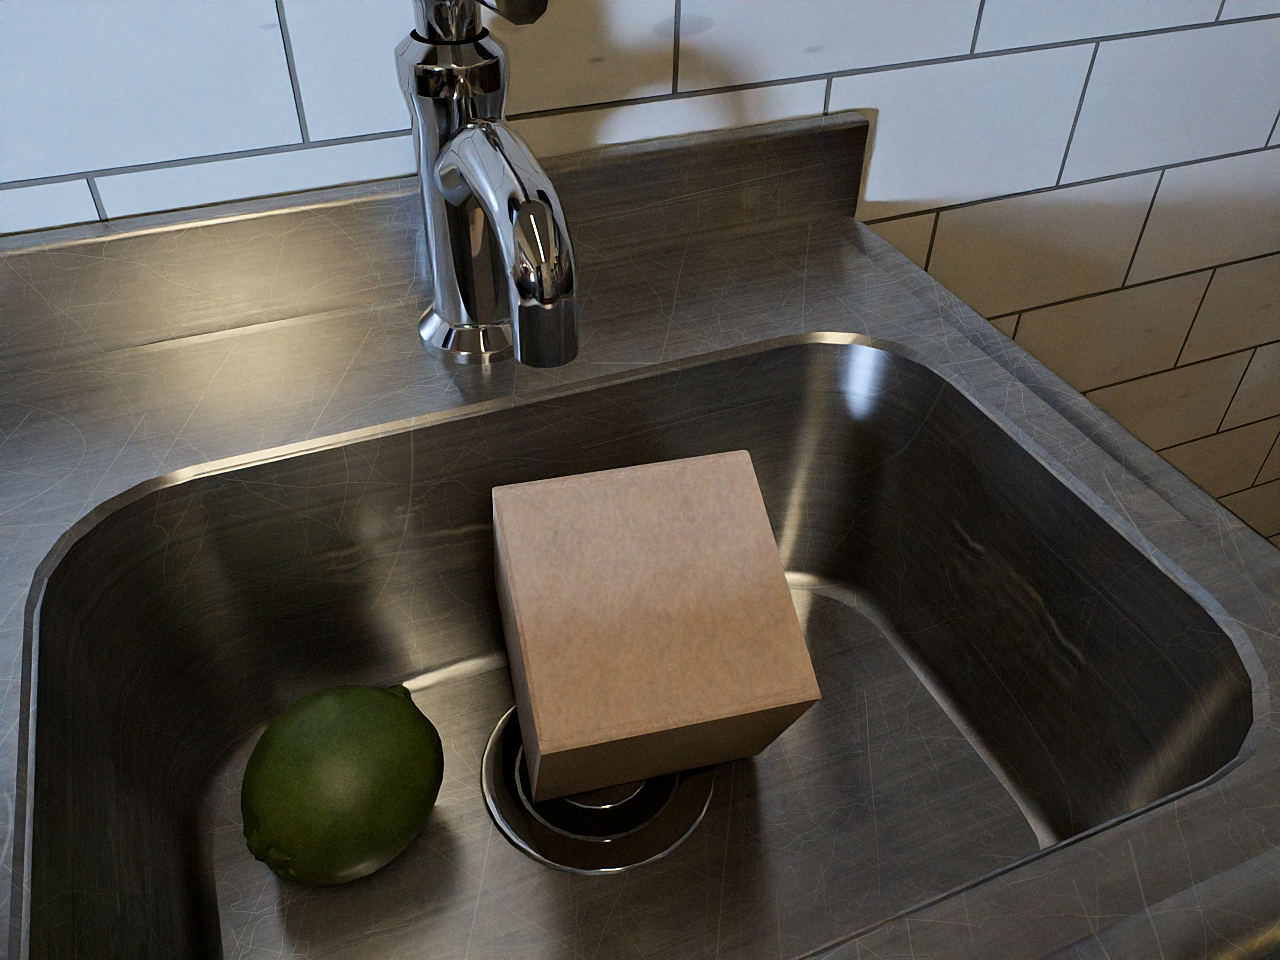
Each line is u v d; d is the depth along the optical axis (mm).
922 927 230
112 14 348
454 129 347
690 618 332
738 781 400
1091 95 537
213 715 392
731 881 368
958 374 399
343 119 398
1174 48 540
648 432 414
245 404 376
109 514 335
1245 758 267
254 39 369
